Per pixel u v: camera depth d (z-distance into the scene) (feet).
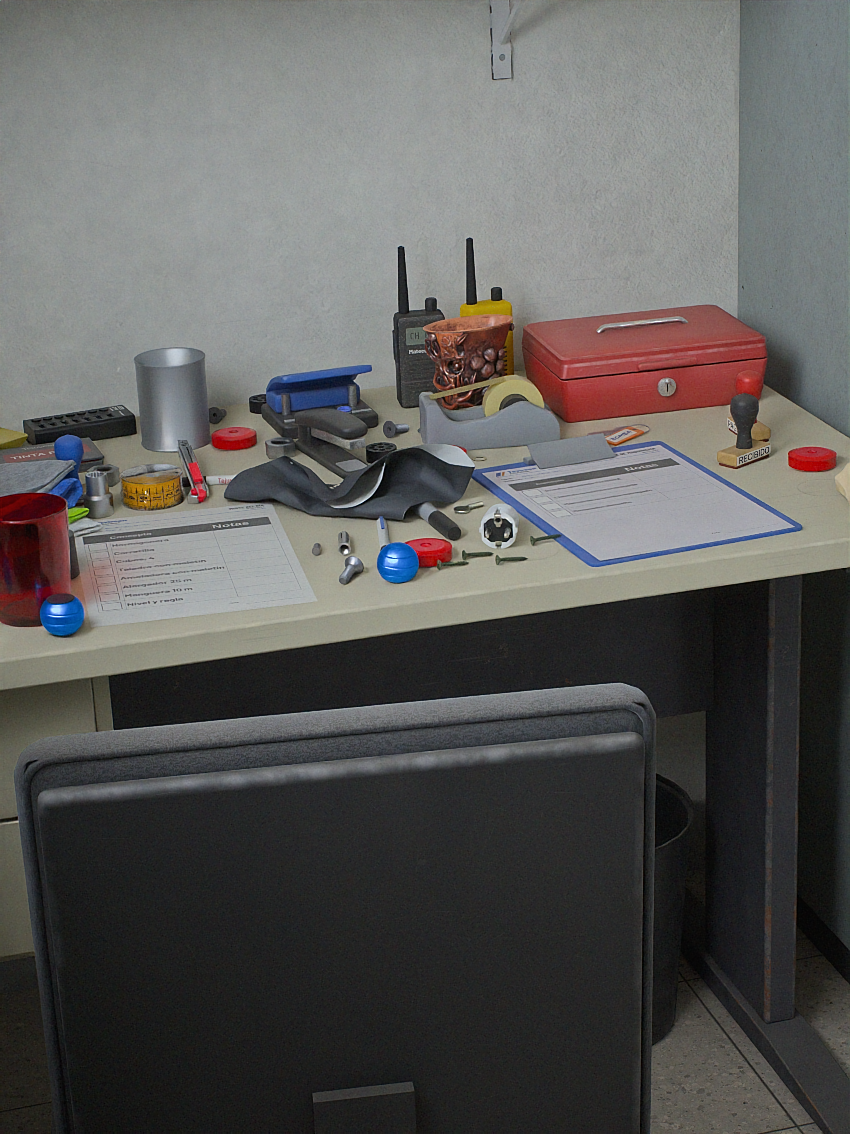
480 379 8.718
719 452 8.134
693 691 9.023
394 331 8.888
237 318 9.029
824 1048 8.870
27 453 8.445
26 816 5.003
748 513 7.634
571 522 7.622
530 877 5.138
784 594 8.398
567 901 5.179
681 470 8.077
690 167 9.342
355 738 5.035
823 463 8.029
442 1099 5.365
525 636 8.740
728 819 9.098
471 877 5.116
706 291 9.542
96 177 8.698
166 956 5.090
